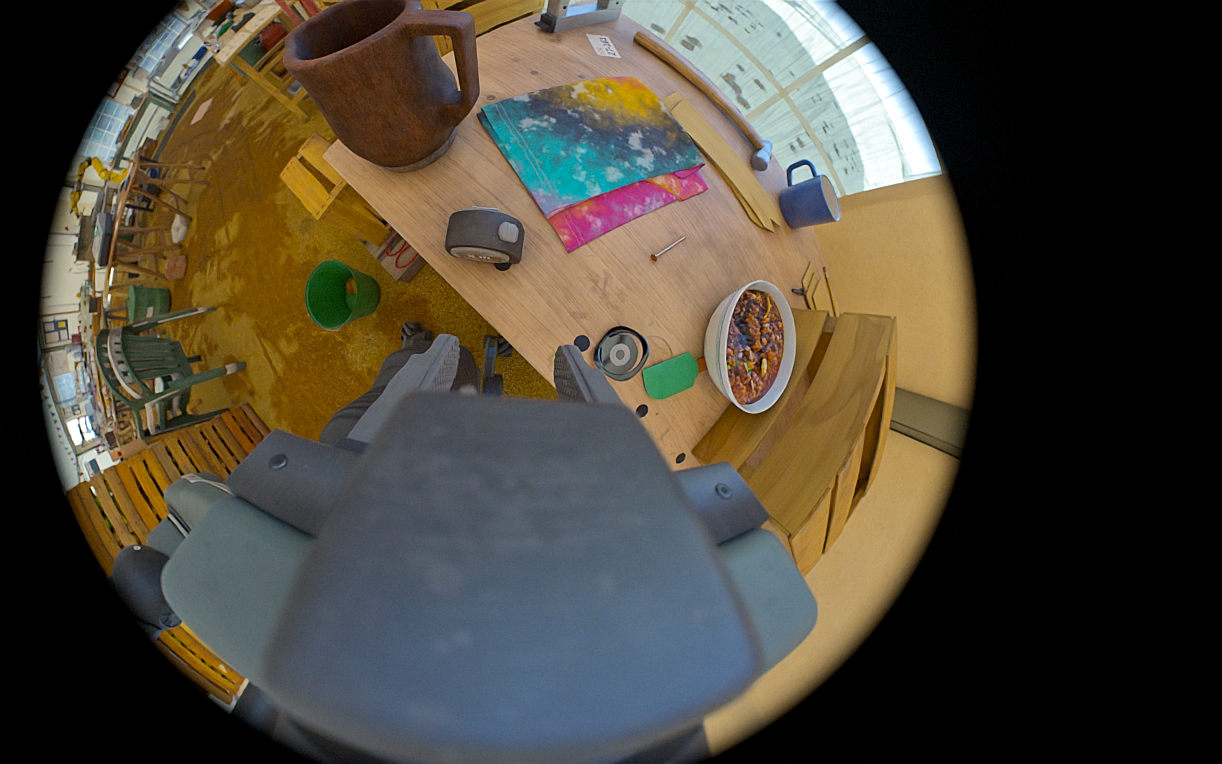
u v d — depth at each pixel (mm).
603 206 247
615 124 227
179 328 1103
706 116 226
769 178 236
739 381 218
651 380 270
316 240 1063
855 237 191
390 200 247
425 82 131
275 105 903
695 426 284
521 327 266
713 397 279
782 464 155
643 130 227
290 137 962
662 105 211
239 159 952
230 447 859
